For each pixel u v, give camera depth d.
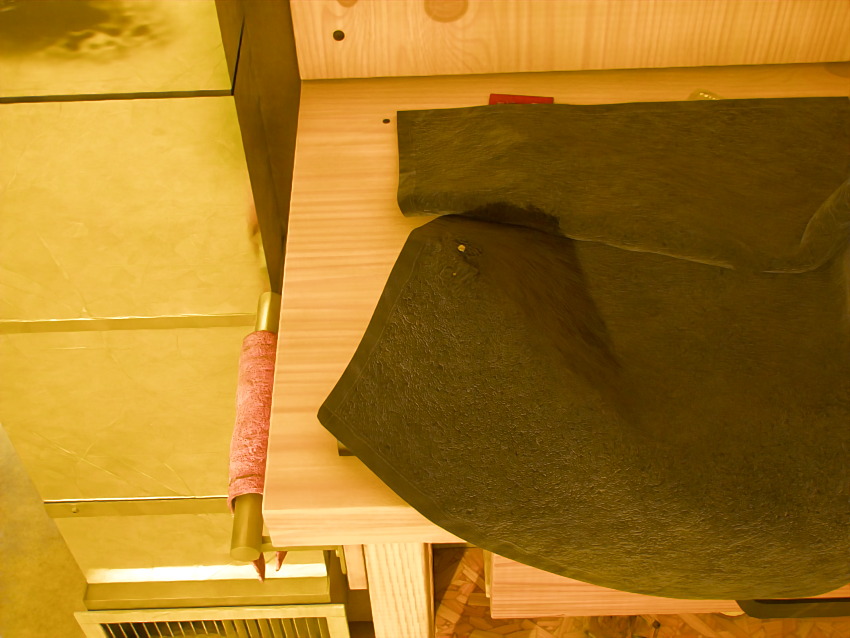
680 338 0.590
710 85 0.743
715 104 0.722
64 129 0.694
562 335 0.546
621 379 0.554
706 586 0.563
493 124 0.704
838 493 0.524
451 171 0.672
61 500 1.026
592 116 0.718
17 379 0.887
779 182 0.669
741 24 0.724
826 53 0.742
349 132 0.721
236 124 0.694
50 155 0.710
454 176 0.667
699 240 0.616
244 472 0.683
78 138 0.700
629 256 0.632
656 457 0.517
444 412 0.516
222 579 1.148
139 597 1.138
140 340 0.851
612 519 0.529
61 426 0.937
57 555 1.512
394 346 0.521
